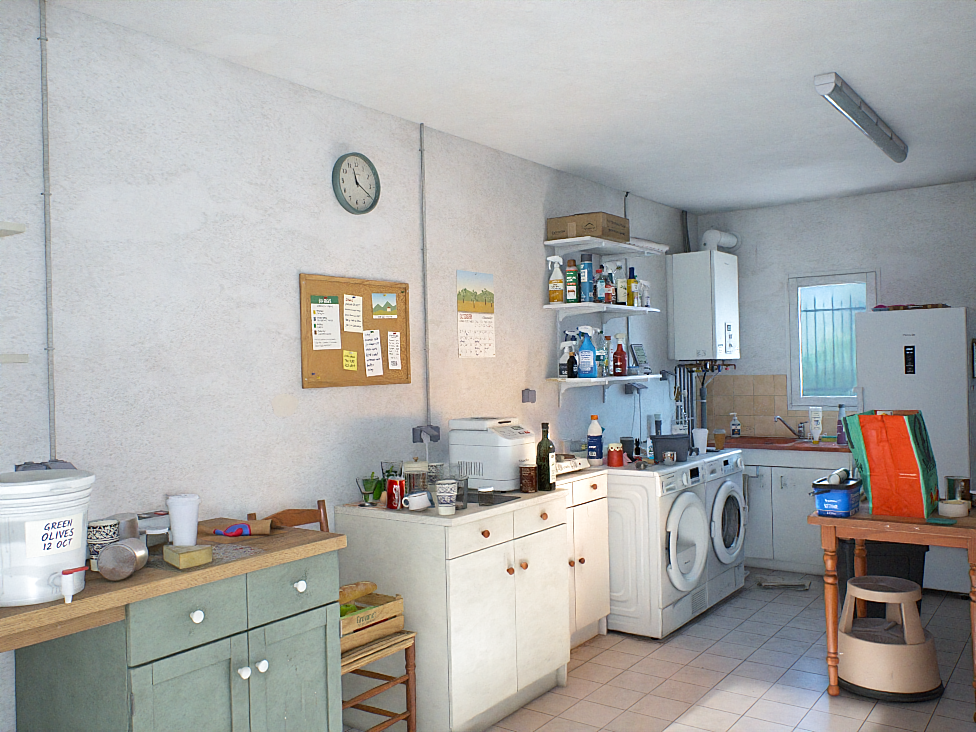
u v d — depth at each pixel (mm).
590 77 3272
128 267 2682
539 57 3046
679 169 4885
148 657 2062
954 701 3434
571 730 3248
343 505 3349
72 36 2551
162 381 2771
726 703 3468
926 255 5552
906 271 5624
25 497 1850
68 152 2534
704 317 5803
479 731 3243
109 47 2646
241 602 2286
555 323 4763
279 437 3158
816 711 3368
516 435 3648
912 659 3432
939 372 4894
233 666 2261
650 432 5726
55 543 1894
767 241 6160
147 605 2063
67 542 1919
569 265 4569
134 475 2684
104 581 2065
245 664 2292
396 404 3682
